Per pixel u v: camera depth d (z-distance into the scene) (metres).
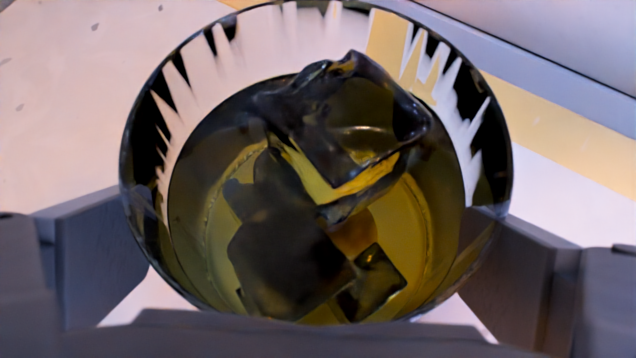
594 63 0.272
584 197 0.185
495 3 0.277
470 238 0.098
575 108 0.309
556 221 0.181
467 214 0.101
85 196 0.082
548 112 0.203
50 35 0.225
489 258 0.088
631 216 0.182
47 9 0.233
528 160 0.193
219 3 0.235
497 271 0.084
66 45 0.222
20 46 0.222
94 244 0.075
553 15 0.262
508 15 0.278
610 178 0.188
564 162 0.192
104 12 0.232
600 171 0.189
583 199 0.185
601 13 0.245
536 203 0.184
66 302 0.067
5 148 0.195
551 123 0.200
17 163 0.192
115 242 0.084
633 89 0.271
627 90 0.274
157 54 0.219
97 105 0.206
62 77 0.213
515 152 0.195
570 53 0.275
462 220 0.104
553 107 0.204
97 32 0.226
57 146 0.196
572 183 0.188
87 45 0.222
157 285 0.169
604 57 0.265
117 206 0.084
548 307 0.069
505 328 0.079
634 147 0.195
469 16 0.295
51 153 0.194
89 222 0.073
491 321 0.085
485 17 0.289
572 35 0.265
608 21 0.247
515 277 0.077
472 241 0.097
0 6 0.349
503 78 0.323
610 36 0.253
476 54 0.320
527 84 0.316
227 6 0.234
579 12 0.252
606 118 0.301
